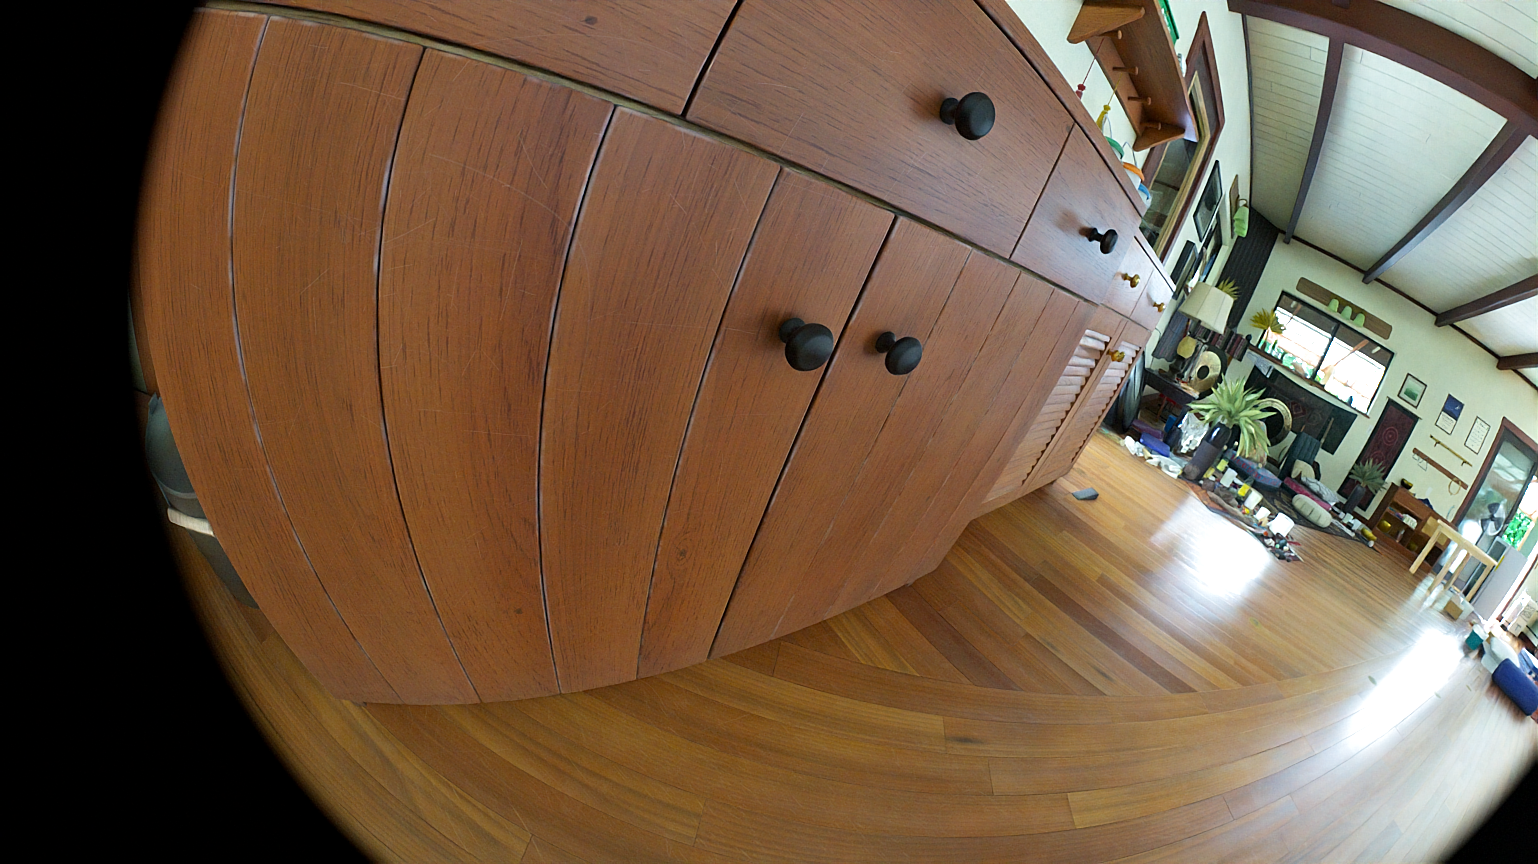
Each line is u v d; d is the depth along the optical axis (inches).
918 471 20.71
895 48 9.67
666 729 13.86
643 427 9.84
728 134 8.23
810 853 10.00
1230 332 181.13
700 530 12.75
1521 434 72.58
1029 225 17.11
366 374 4.54
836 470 16.16
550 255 6.81
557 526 8.98
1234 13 67.94
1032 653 28.91
